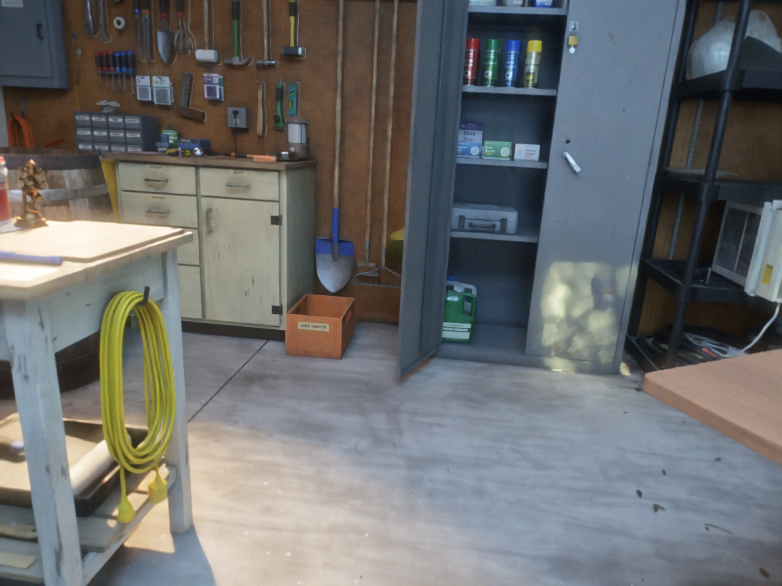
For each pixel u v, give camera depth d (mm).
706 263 2795
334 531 1456
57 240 1054
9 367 1974
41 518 929
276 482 1646
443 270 2526
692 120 2644
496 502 1611
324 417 2040
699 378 793
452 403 2205
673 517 1589
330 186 2946
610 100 2257
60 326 911
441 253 2469
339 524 1484
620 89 2241
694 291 2266
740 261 2483
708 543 1491
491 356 2625
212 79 2803
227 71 2847
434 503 1591
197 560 1333
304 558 1358
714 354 2475
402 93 2772
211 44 2820
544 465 1812
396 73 2749
